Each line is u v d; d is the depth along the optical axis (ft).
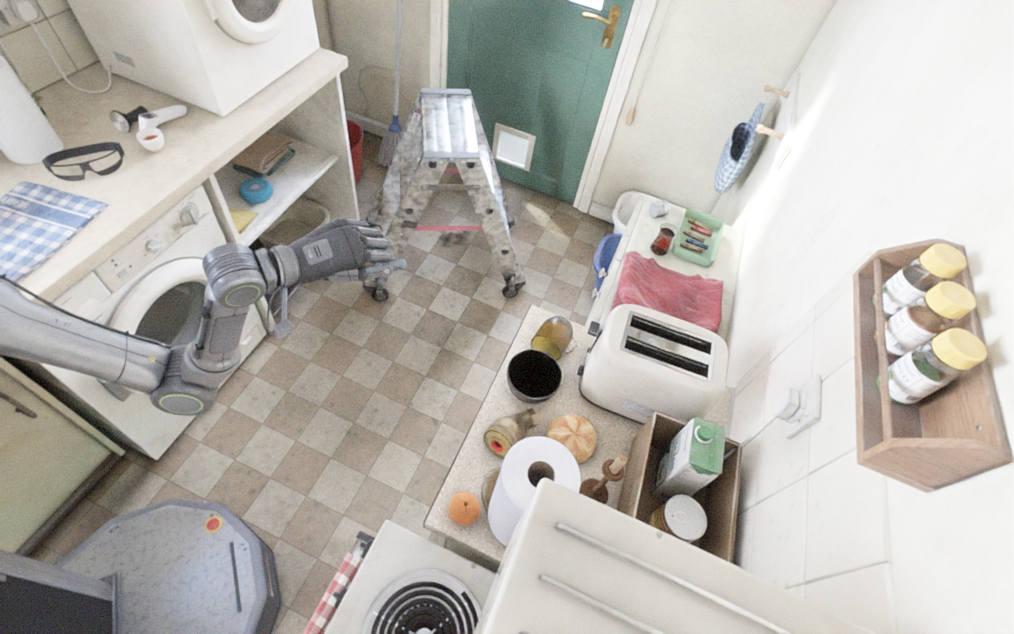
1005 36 2.452
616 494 3.379
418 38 8.220
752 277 4.769
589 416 3.690
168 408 3.068
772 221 4.849
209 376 2.941
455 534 3.121
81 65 5.345
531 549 1.544
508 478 2.600
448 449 6.484
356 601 2.893
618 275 5.093
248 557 4.786
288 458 6.188
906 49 3.459
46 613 3.613
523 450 2.696
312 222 8.330
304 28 5.682
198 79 4.849
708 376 3.257
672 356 3.365
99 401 4.842
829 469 2.359
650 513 3.315
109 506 5.667
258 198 6.430
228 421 6.367
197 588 4.601
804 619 1.518
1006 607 1.406
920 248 2.155
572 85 7.819
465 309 7.791
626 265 5.081
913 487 1.790
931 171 2.569
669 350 3.344
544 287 8.222
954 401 1.796
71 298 4.169
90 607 4.111
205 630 4.432
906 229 2.574
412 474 6.248
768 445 3.048
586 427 3.504
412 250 8.361
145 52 4.872
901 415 1.921
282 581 5.431
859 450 1.833
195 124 5.065
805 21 6.069
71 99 5.065
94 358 2.742
